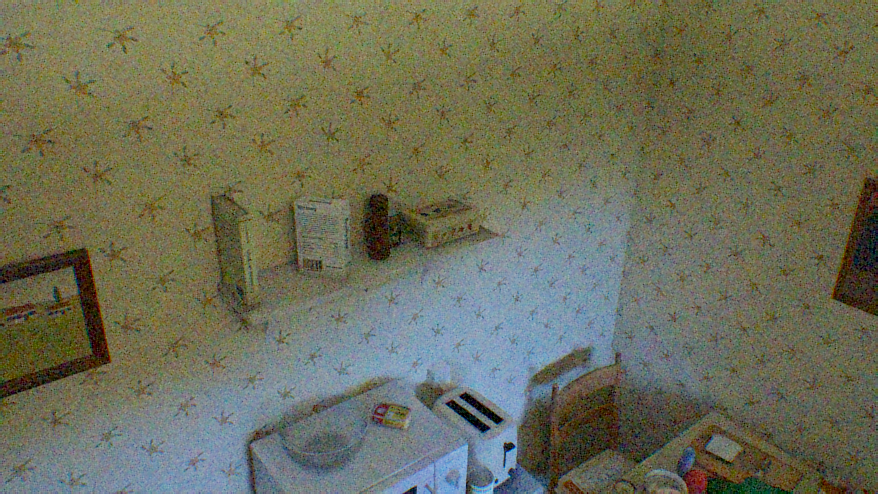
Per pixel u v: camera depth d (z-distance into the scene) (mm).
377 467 1667
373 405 1884
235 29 1402
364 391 2009
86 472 1528
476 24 1804
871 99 1860
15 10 1154
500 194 2094
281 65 1493
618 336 2821
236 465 1796
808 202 2064
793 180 2084
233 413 1732
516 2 1868
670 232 2490
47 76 1217
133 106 1327
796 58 1990
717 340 2442
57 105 1242
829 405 2167
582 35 2085
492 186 2059
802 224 2095
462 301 2152
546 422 2737
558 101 2118
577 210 2379
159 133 1376
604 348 2832
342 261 1582
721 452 2239
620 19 2174
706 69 2223
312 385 1870
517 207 2167
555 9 1973
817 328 2137
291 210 1636
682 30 2257
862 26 1835
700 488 2070
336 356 1890
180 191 1445
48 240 1311
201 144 1439
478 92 1892
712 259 2377
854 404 2102
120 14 1257
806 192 2062
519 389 2531
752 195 2202
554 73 2063
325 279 1601
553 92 2089
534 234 2270
